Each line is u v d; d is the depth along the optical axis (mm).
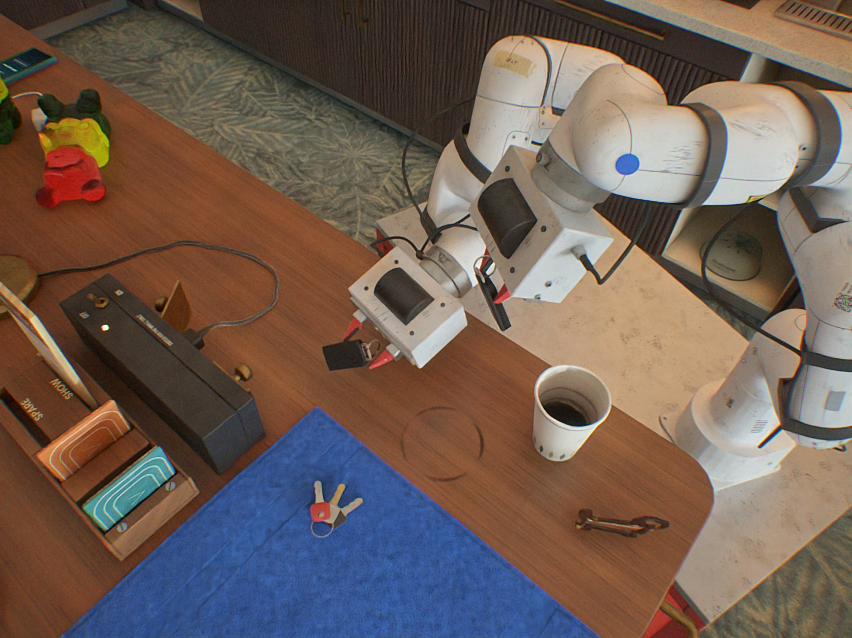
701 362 1028
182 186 1139
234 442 768
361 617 677
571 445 761
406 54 2397
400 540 732
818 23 1574
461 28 2158
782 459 918
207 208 1102
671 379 1005
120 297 846
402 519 748
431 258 811
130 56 3176
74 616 674
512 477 790
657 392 989
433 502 763
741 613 1536
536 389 746
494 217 593
